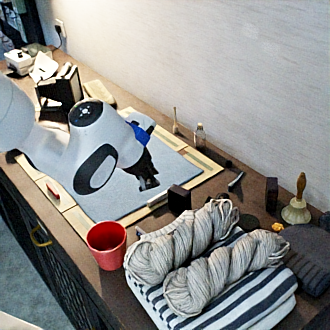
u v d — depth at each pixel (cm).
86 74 204.4
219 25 129.5
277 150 132.8
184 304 83.4
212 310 87.3
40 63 208.1
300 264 102.0
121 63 191.9
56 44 247.0
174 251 91.9
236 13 121.7
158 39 159.5
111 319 107.1
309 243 107.4
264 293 89.4
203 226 94.5
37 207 131.4
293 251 105.6
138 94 191.6
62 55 225.0
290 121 122.9
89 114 75.4
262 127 133.8
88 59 219.5
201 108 156.3
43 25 250.8
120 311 100.3
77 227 122.6
